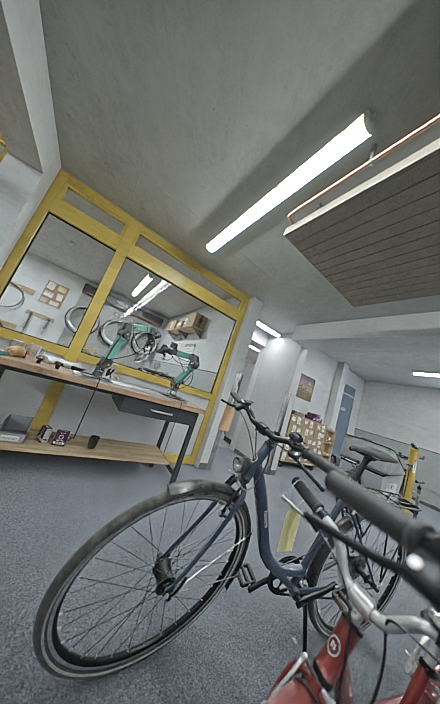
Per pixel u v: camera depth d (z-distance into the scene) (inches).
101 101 52.77
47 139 61.86
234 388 117.86
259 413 156.33
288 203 62.68
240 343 119.51
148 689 28.17
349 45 33.94
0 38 38.56
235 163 56.68
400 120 39.88
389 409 246.08
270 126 46.88
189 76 43.35
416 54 32.81
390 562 7.92
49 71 50.23
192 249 99.60
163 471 91.53
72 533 47.38
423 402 225.36
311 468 184.39
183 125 52.07
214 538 29.96
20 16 38.03
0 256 65.90
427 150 37.06
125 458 72.01
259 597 47.00
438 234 48.88
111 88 49.53
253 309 124.13
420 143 41.95
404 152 43.96
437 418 212.76
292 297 111.95
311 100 41.09
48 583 36.37
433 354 153.02
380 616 17.04
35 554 40.36
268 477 129.46
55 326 199.98
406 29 31.13
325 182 54.11
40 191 71.06
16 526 44.66
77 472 70.43
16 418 65.70
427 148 37.20
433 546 7.74
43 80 50.10
